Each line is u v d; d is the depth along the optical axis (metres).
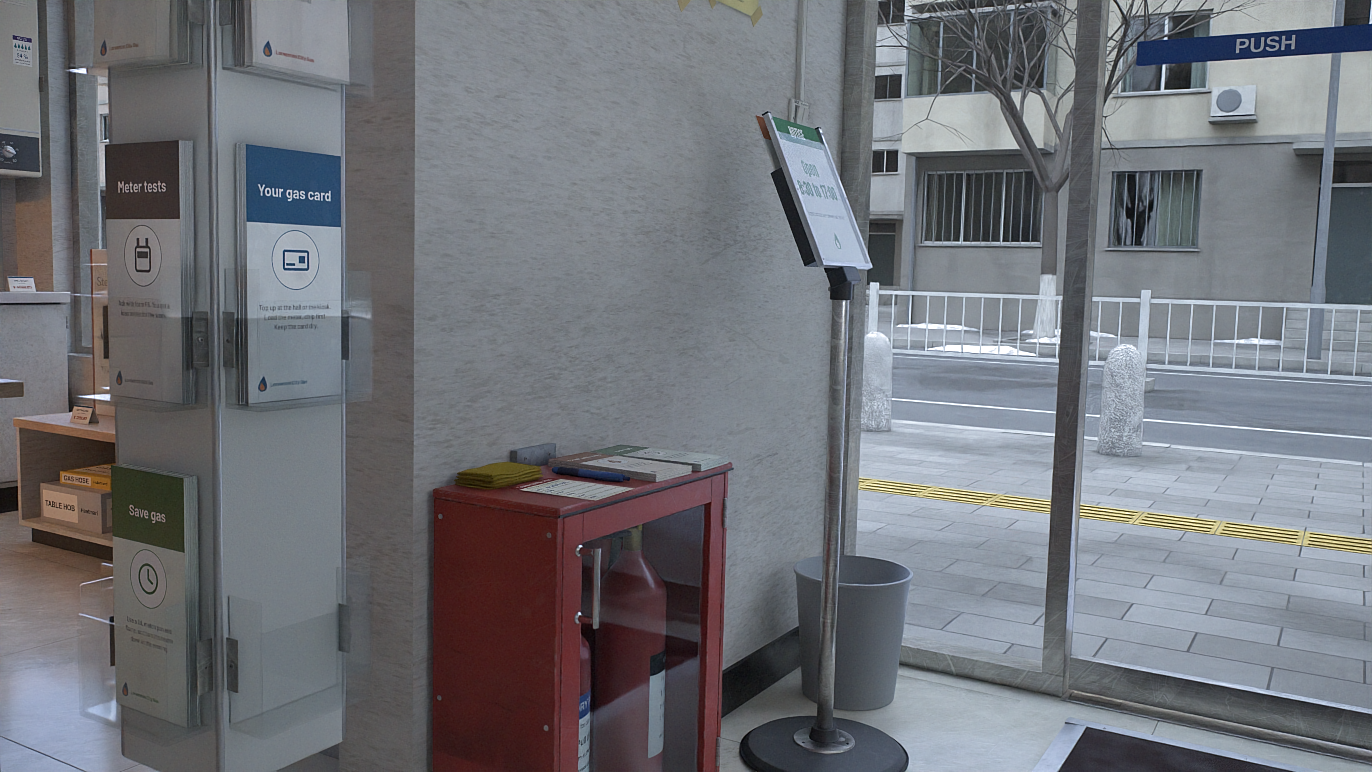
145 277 0.921
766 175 2.448
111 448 3.997
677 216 2.144
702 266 2.238
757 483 2.513
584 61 1.860
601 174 1.923
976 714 2.479
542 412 1.828
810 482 2.761
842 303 2.148
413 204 1.552
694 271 2.212
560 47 1.803
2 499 4.181
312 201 0.961
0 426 4.105
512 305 1.745
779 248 2.526
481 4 1.638
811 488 2.769
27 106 4.239
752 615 2.537
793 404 2.646
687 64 2.137
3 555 3.588
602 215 1.933
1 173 4.179
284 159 0.933
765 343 2.499
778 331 2.551
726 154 2.290
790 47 2.504
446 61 1.585
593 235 1.915
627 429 2.046
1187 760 2.255
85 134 4.457
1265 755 2.301
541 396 1.823
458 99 1.611
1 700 2.413
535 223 1.779
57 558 3.569
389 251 1.581
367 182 1.594
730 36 2.270
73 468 3.883
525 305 1.772
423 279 1.575
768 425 2.540
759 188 2.424
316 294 0.971
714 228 2.268
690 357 2.222
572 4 1.822
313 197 0.961
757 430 2.495
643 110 2.019
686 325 2.200
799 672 2.714
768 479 2.559
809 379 2.714
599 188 1.920
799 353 2.655
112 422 3.660
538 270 1.794
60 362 4.279
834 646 2.215
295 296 0.952
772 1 2.416
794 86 2.535
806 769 2.123
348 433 1.646
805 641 2.525
